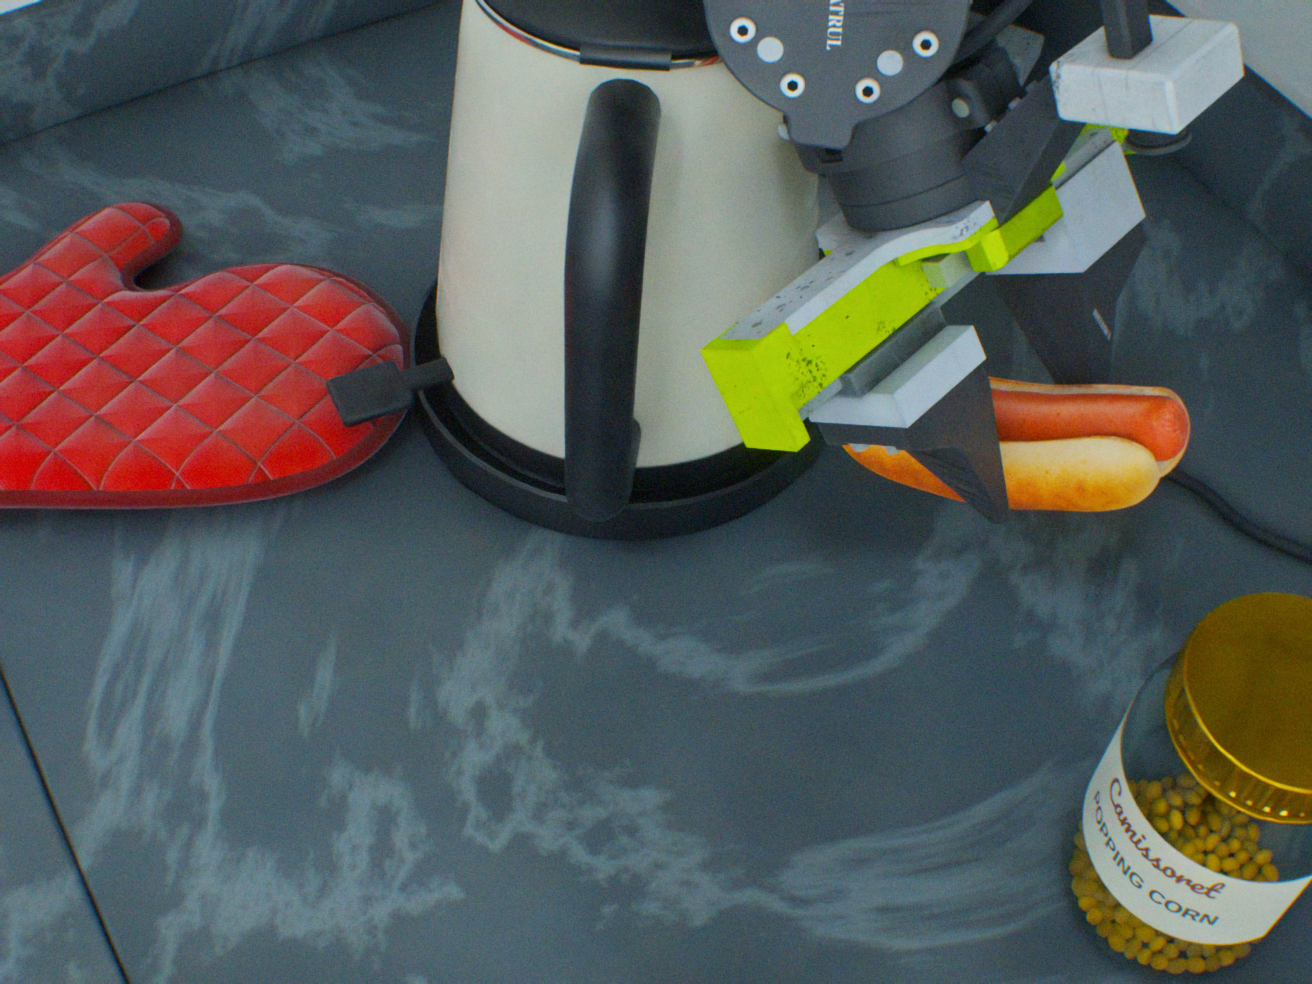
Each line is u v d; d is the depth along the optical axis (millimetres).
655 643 628
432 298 708
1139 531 671
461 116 573
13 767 580
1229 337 746
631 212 486
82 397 658
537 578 644
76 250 712
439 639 625
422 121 818
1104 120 397
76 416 651
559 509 646
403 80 839
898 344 465
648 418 620
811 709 612
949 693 618
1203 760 465
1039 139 424
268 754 590
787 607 641
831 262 465
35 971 531
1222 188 804
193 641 619
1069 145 447
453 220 609
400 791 583
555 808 582
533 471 654
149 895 552
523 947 548
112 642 616
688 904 560
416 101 828
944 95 440
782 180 571
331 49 855
